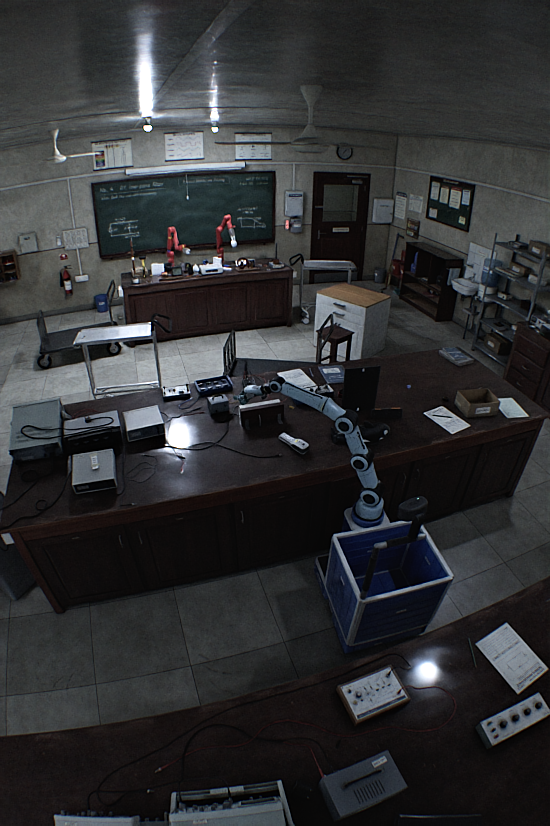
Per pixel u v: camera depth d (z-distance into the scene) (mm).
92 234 6746
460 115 2679
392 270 8577
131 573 2697
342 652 2576
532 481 3867
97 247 6895
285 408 3237
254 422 3058
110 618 2730
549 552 3158
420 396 3401
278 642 2640
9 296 6807
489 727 1338
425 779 1251
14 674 2306
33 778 1188
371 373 3056
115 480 2481
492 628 1767
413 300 7653
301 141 2109
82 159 6016
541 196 4779
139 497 2467
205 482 2584
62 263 6837
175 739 1393
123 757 1316
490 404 3128
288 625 2744
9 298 6825
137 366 5642
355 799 1089
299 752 1368
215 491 2524
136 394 3382
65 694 2249
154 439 2915
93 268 7068
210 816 995
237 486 2561
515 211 5274
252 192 7167
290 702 1536
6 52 802
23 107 1878
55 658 2442
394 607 2272
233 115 4311
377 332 5794
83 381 5328
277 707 1519
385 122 4512
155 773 1277
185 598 2900
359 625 2300
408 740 1386
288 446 2873
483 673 1591
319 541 3094
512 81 1197
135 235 6975
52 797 1141
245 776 1289
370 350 5844
